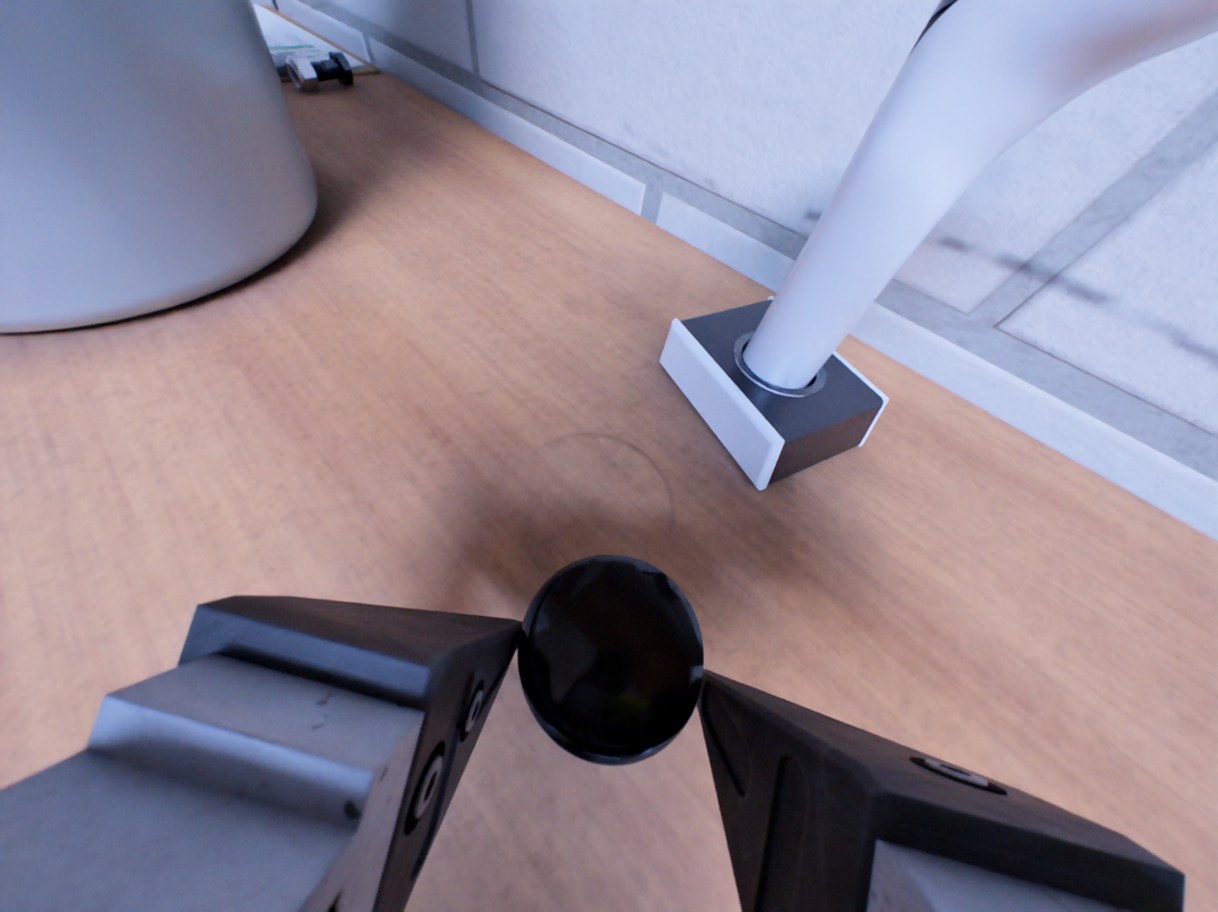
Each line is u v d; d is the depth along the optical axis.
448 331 0.193
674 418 0.175
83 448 0.139
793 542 0.146
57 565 0.117
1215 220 0.137
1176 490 0.180
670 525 0.145
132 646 0.107
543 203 0.280
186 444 0.144
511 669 0.113
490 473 0.150
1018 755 0.114
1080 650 0.134
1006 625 0.136
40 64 0.115
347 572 0.124
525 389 0.176
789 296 0.135
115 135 0.133
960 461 0.178
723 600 0.131
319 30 0.496
